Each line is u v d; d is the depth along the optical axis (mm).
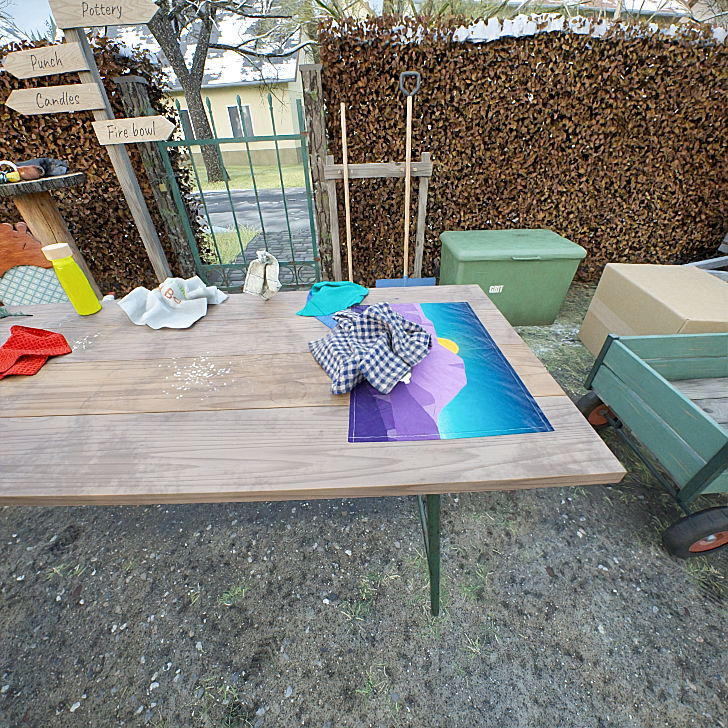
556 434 520
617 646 857
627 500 1207
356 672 840
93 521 1197
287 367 690
